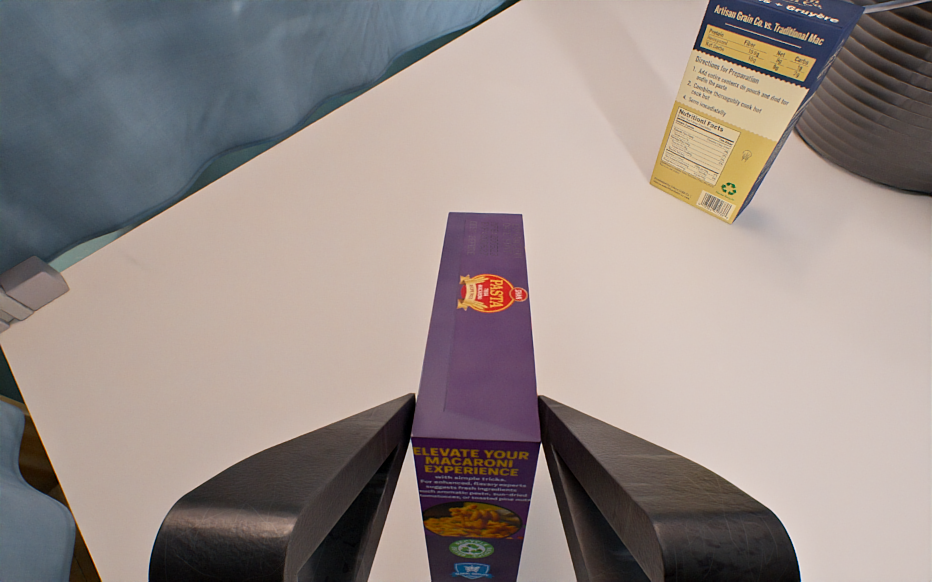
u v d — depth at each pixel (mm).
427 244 523
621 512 78
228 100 586
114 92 494
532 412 135
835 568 327
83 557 949
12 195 490
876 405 387
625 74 677
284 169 614
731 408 395
